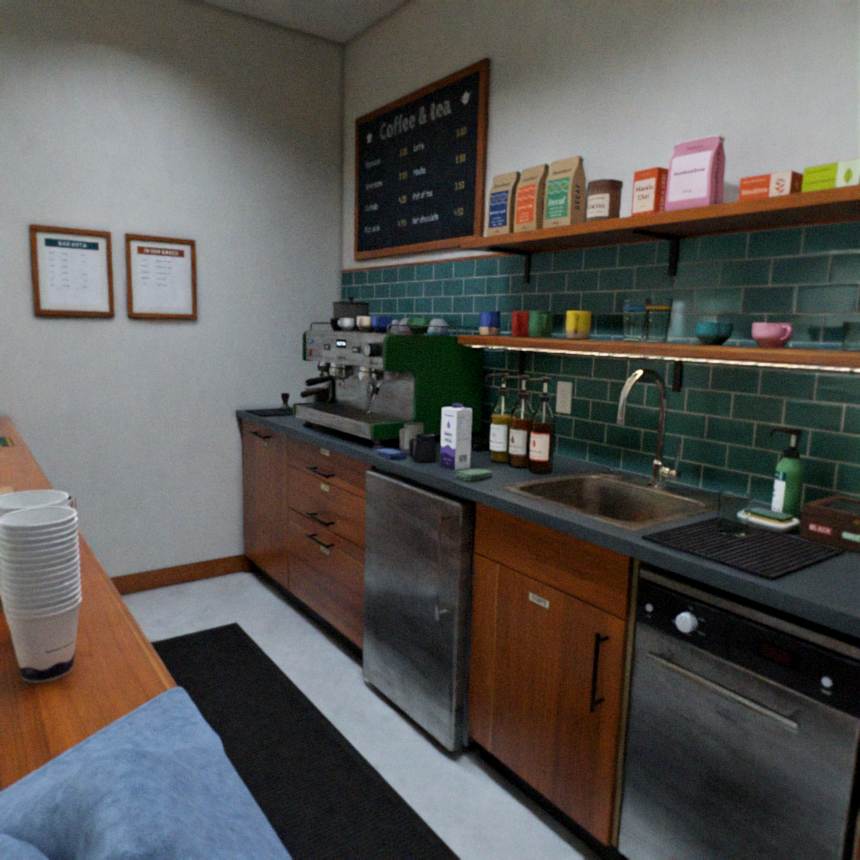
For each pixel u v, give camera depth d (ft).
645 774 5.118
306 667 8.817
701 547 4.768
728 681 4.504
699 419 6.663
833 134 5.532
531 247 7.981
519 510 5.890
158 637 9.529
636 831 5.225
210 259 11.034
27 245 9.532
